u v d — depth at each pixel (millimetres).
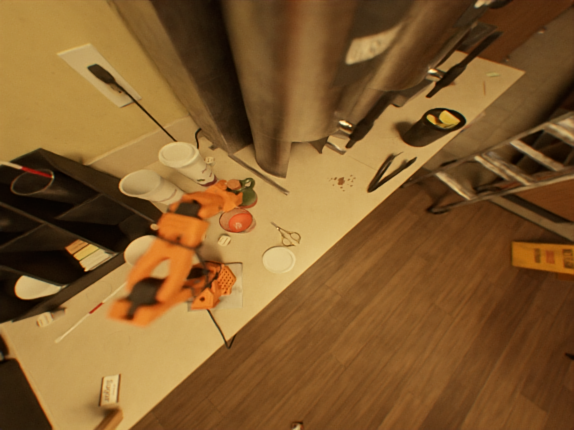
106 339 351
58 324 362
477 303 1125
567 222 1292
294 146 560
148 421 908
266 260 408
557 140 1503
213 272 302
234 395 948
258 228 446
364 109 446
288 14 144
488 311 1106
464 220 1360
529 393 946
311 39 159
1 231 339
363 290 1159
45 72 280
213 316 367
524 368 989
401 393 948
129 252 322
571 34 2550
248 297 381
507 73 719
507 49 1618
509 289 1158
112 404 311
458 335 1055
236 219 455
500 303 1124
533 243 1190
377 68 346
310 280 1186
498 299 1134
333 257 1248
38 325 340
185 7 214
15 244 311
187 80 298
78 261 396
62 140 365
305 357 1014
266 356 1017
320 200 479
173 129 486
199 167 375
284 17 147
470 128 1772
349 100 251
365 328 1071
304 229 445
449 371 986
